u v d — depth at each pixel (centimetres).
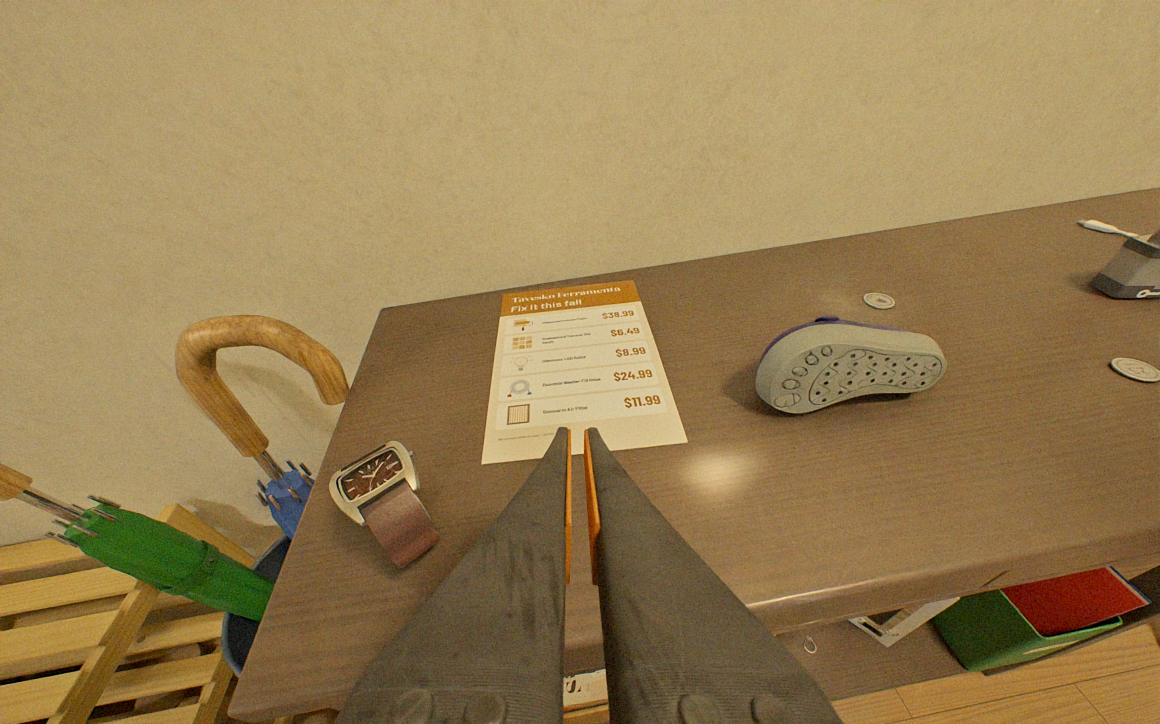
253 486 62.1
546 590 6.3
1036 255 40.2
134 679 63.9
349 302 44.7
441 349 37.6
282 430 55.5
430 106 34.2
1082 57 39.1
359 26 30.3
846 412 28.1
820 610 28.6
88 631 50.6
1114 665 77.2
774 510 23.4
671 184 41.4
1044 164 46.0
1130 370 28.3
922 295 37.1
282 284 42.2
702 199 42.9
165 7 28.3
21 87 29.8
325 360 31.8
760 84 36.7
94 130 32.0
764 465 25.6
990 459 24.5
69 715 45.7
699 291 40.8
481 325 39.9
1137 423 25.4
